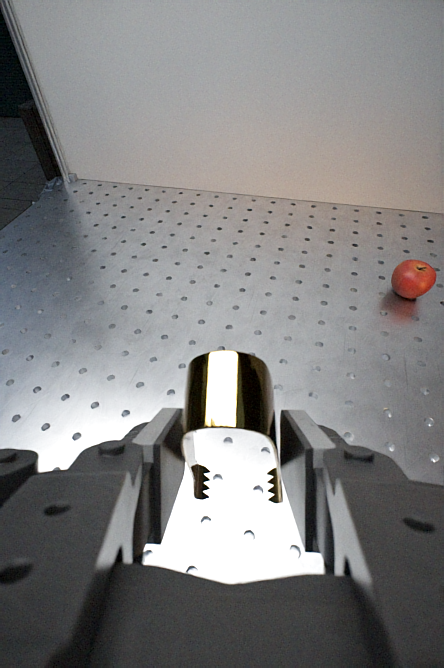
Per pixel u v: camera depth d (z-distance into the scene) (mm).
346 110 691
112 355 550
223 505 393
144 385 508
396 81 635
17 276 703
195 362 79
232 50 673
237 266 689
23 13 732
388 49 607
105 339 574
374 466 57
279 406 474
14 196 2892
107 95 806
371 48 612
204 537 372
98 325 597
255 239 750
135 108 809
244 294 632
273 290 635
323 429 95
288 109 719
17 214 2679
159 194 914
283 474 99
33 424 474
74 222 838
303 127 736
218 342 557
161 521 72
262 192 870
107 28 708
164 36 689
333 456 62
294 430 81
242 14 630
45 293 662
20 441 458
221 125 781
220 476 423
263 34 642
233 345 551
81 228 817
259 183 855
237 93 725
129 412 487
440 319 567
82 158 951
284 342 550
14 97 4210
